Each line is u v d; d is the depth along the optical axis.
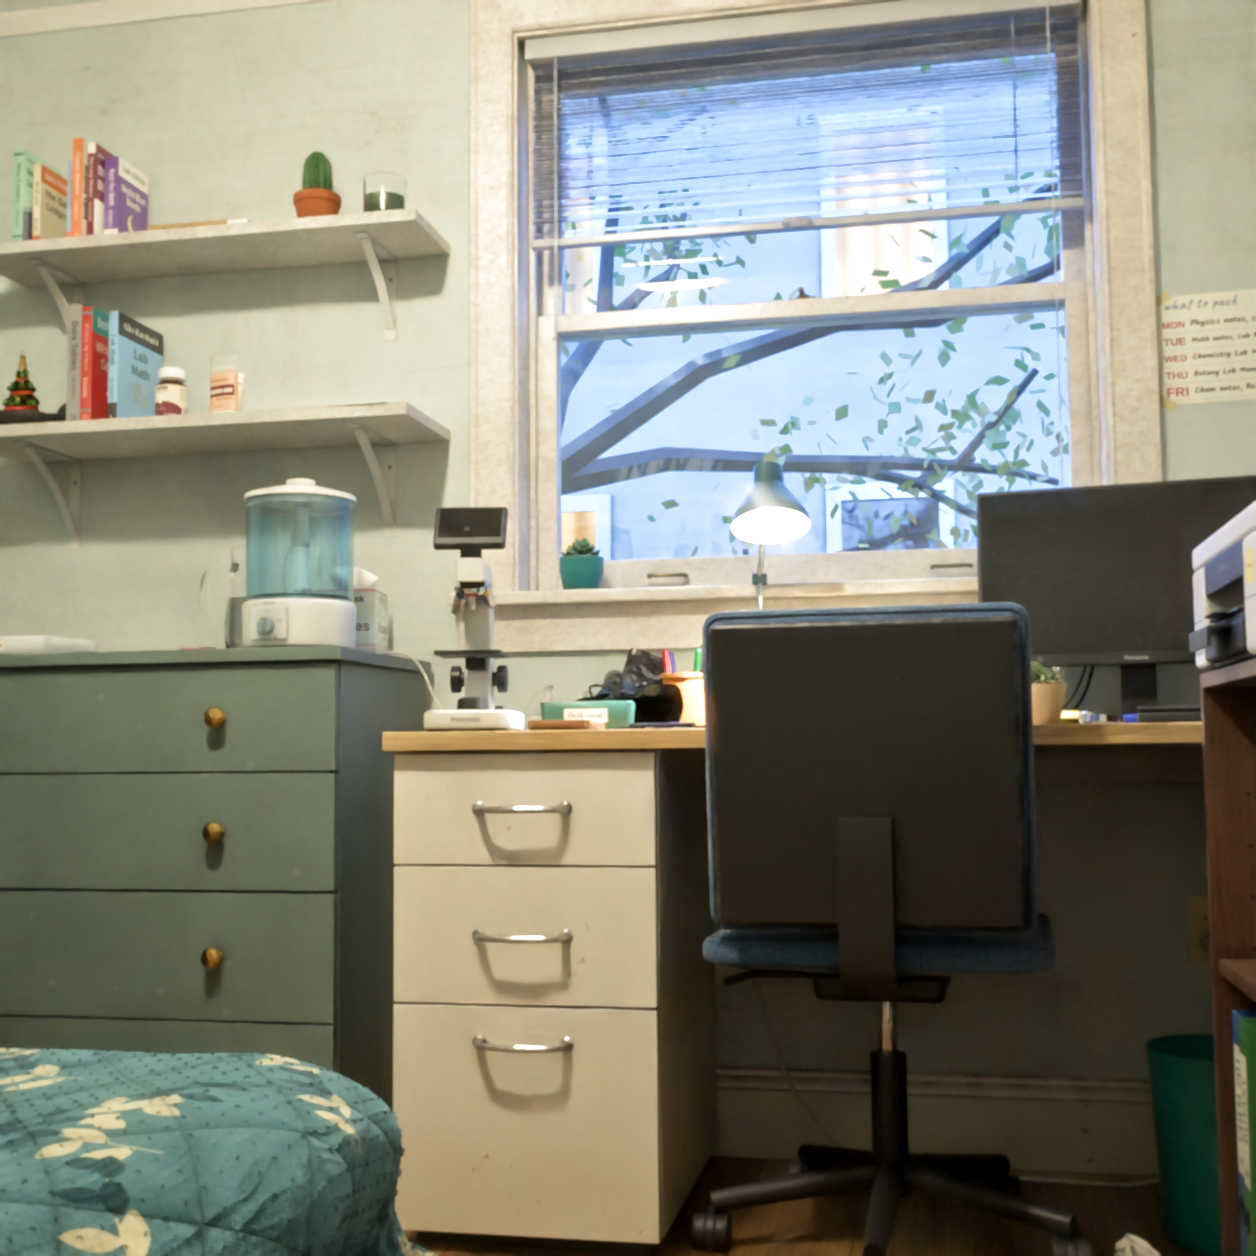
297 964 2.381
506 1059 2.149
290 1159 0.593
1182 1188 2.147
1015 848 1.916
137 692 2.469
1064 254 2.814
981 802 1.926
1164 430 2.615
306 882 2.388
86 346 2.819
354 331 2.926
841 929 1.951
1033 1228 2.241
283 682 2.420
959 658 1.930
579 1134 2.120
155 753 2.455
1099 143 2.663
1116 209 2.646
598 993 2.130
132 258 2.897
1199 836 2.555
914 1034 2.623
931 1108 2.594
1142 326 2.621
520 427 2.862
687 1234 2.228
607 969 2.130
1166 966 2.550
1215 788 1.907
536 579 2.904
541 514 2.929
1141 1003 2.554
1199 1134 2.124
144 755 2.459
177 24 3.051
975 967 1.976
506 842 2.172
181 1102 0.621
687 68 2.985
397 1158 0.706
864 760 1.962
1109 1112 2.537
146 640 2.965
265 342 2.961
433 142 2.922
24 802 2.495
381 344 2.913
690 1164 2.347
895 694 1.951
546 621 2.793
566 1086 2.129
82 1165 0.551
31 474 3.041
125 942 2.441
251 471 2.947
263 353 2.960
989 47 2.870
